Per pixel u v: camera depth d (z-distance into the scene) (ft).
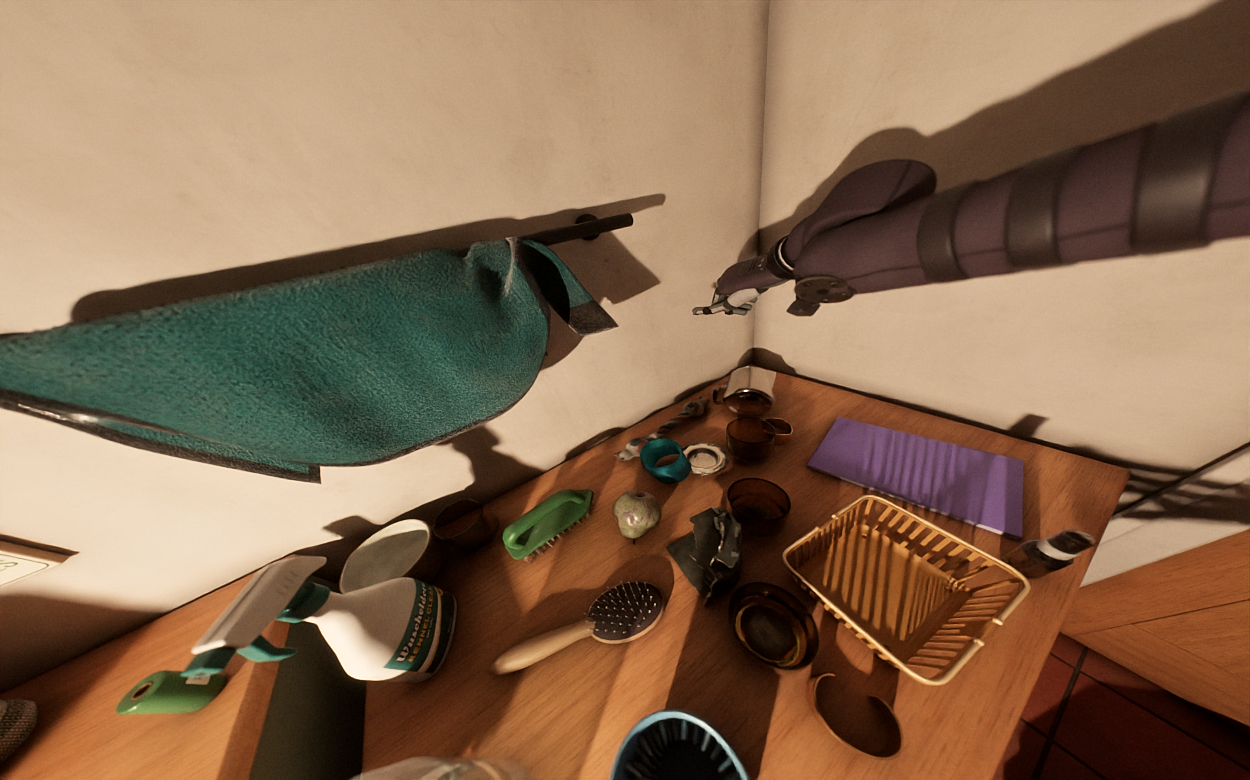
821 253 0.795
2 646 1.074
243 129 0.834
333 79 0.873
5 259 0.746
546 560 1.515
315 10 0.806
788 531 1.416
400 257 0.890
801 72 1.460
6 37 0.634
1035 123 1.087
